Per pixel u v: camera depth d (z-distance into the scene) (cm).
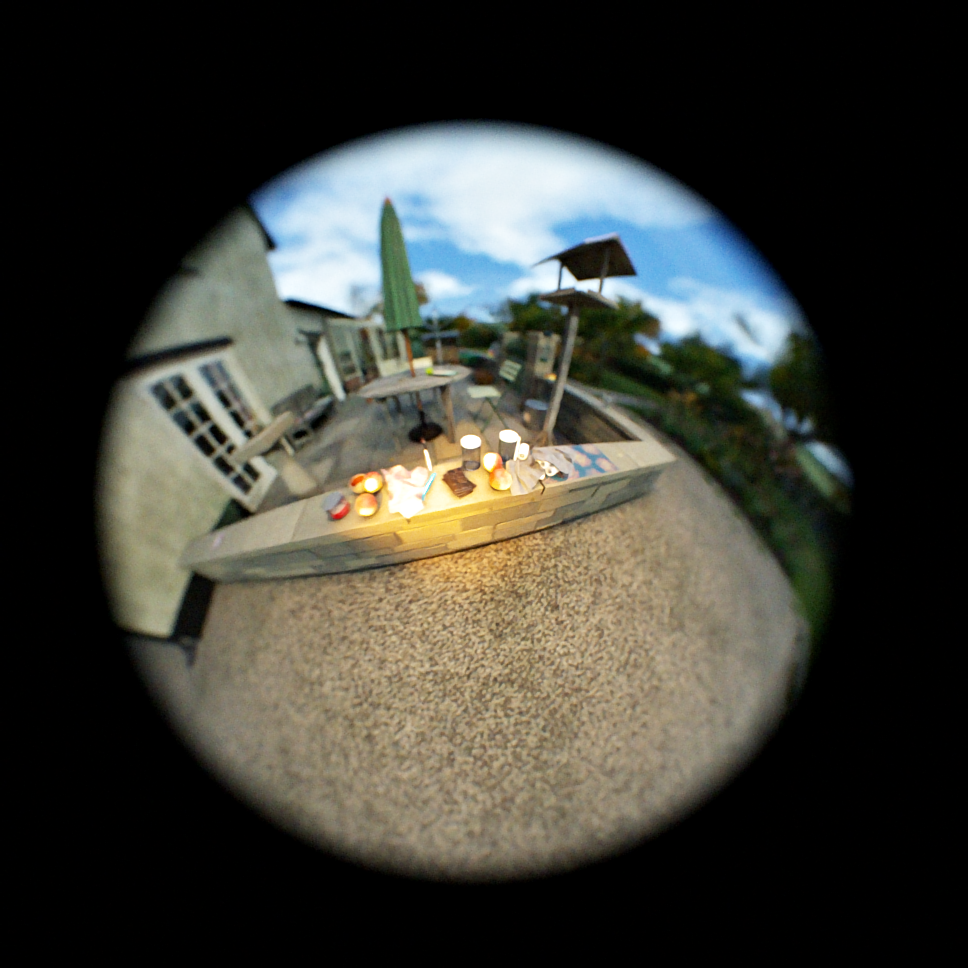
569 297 50.5
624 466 73.0
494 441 182.7
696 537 85.4
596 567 84.9
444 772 24.8
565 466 65.7
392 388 116.8
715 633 37.8
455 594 81.2
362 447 191.7
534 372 203.4
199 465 54.0
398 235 38.3
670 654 43.5
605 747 24.0
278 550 51.2
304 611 67.5
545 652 60.9
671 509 106.6
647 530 96.4
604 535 97.5
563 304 64.9
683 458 165.9
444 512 60.2
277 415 157.1
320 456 190.5
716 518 93.6
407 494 60.1
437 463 161.2
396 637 66.5
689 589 62.7
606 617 66.6
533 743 33.1
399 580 85.3
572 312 59.6
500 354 278.5
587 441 160.4
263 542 48.0
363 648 60.9
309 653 53.1
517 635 67.4
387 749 29.6
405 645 64.4
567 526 103.7
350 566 85.8
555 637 64.8
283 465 73.7
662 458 81.0
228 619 46.7
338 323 275.8
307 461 187.0
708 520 93.8
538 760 26.9
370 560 83.0
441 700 48.6
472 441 61.9
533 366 199.8
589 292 40.0
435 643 65.8
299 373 200.3
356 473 158.9
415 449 178.4
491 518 77.9
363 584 82.6
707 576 63.3
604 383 446.7
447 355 581.9
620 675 46.0
